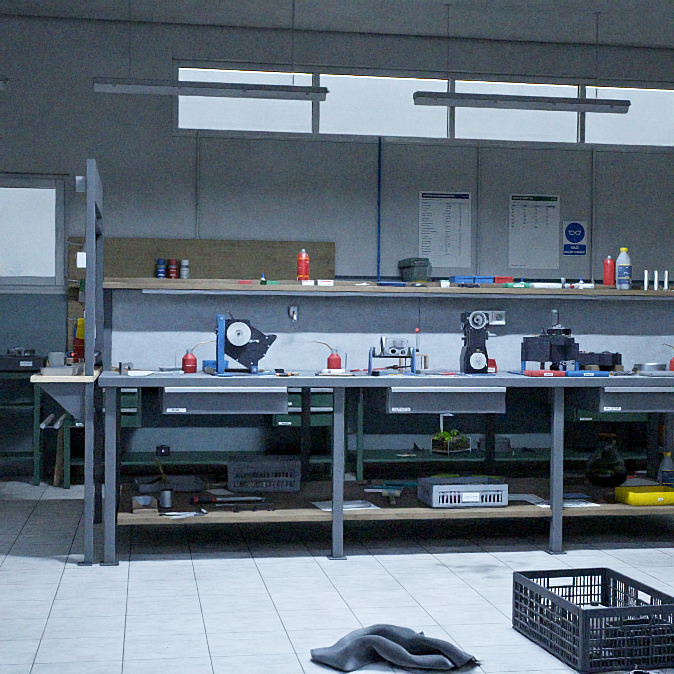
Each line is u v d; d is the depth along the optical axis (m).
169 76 8.616
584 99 8.158
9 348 8.460
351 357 6.229
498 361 6.365
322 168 8.818
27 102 8.451
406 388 5.619
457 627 4.401
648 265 9.268
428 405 5.673
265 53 8.731
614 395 5.832
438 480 6.126
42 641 4.157
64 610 4.601
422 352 6.293
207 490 6.382
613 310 6.470
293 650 4.073
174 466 8.670
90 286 5.429
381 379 5.604
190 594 4.888
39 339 8.495
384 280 8.914
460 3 8.002
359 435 8.202
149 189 8.607
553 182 9.124
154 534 6.242
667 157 9.278
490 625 4.434
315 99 7.871
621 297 6.327
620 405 5.838
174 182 8.636
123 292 6.023
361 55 8.853
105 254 8.527
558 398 5.809
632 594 4.285
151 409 8.638
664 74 9.261
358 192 8.868
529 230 9.095
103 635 4.243
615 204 9.213
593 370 6.211
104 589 4.964
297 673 3.808
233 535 6.235
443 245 8.982
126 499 6.048
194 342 6.089
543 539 6.204
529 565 5.536
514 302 6.374
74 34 8.497
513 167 9.068
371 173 8.882
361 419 8.202
